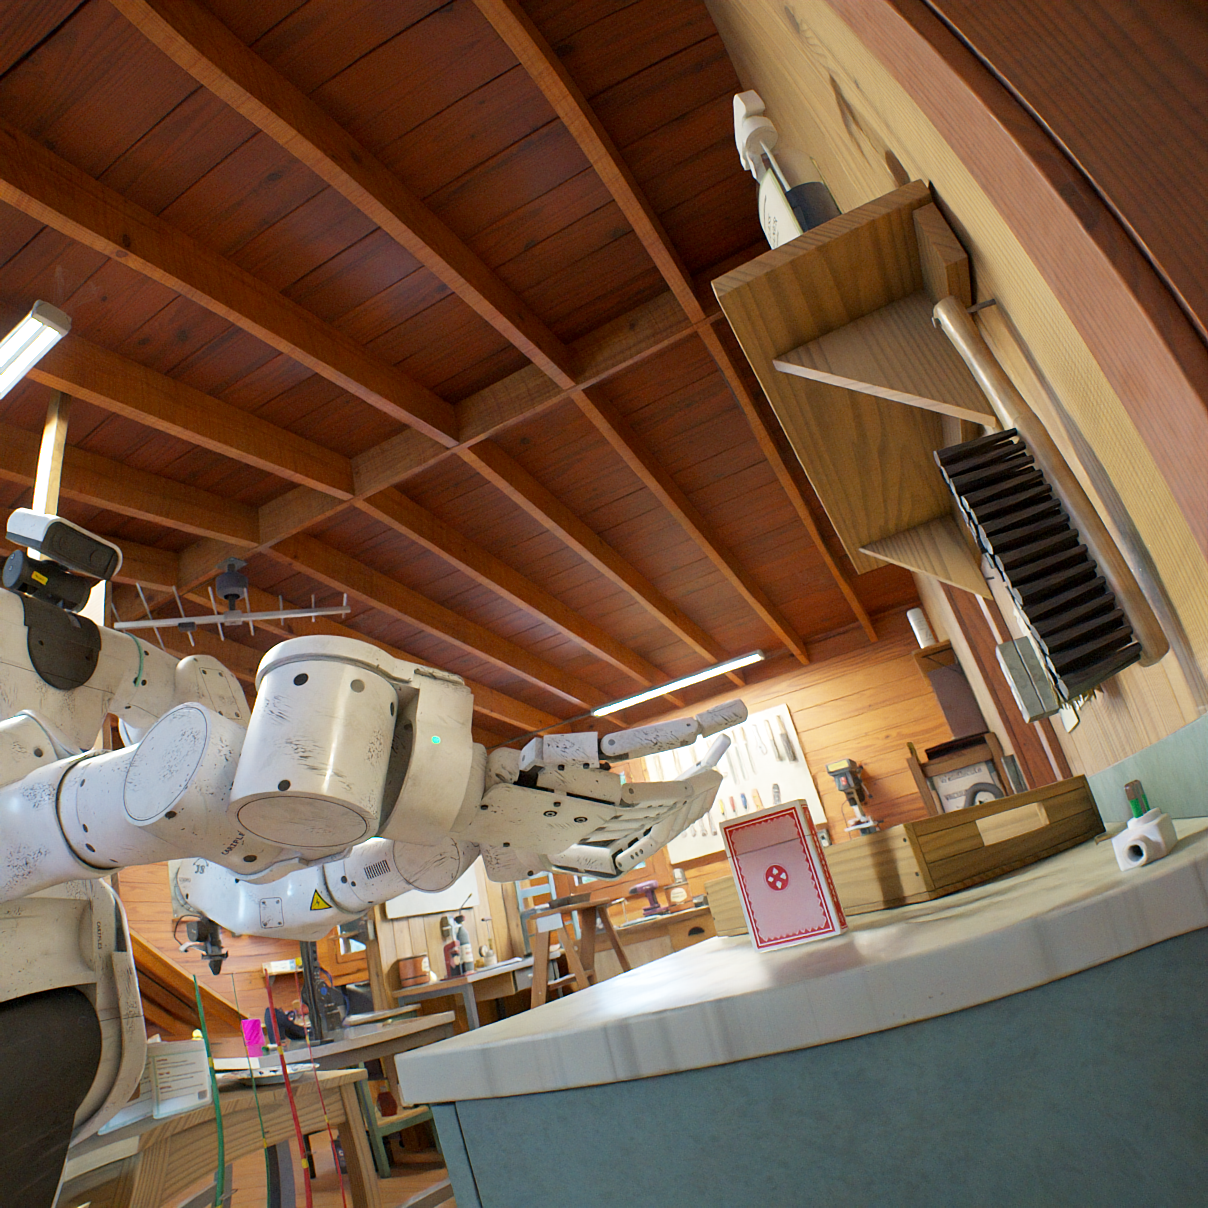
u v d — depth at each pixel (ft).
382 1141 10.501
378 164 5.584
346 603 12.231
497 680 15.982
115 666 2.899
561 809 1.484
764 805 16.456
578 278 7.495
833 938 1.677
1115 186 0.987
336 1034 8.084
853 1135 1.068
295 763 1.230
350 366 7.175
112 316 6.095
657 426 9.902
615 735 1.402
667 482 10.606
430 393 8.483
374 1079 12.693
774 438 10.596
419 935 14.335
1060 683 1.553
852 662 16.649
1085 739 3.177
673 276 7.024
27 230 4.934
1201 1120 0.910
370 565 11.434
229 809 1.242
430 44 4.792
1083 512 1.619
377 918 13.553
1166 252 0.933
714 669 15.881
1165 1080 0.928
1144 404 1.087
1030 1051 1.005
